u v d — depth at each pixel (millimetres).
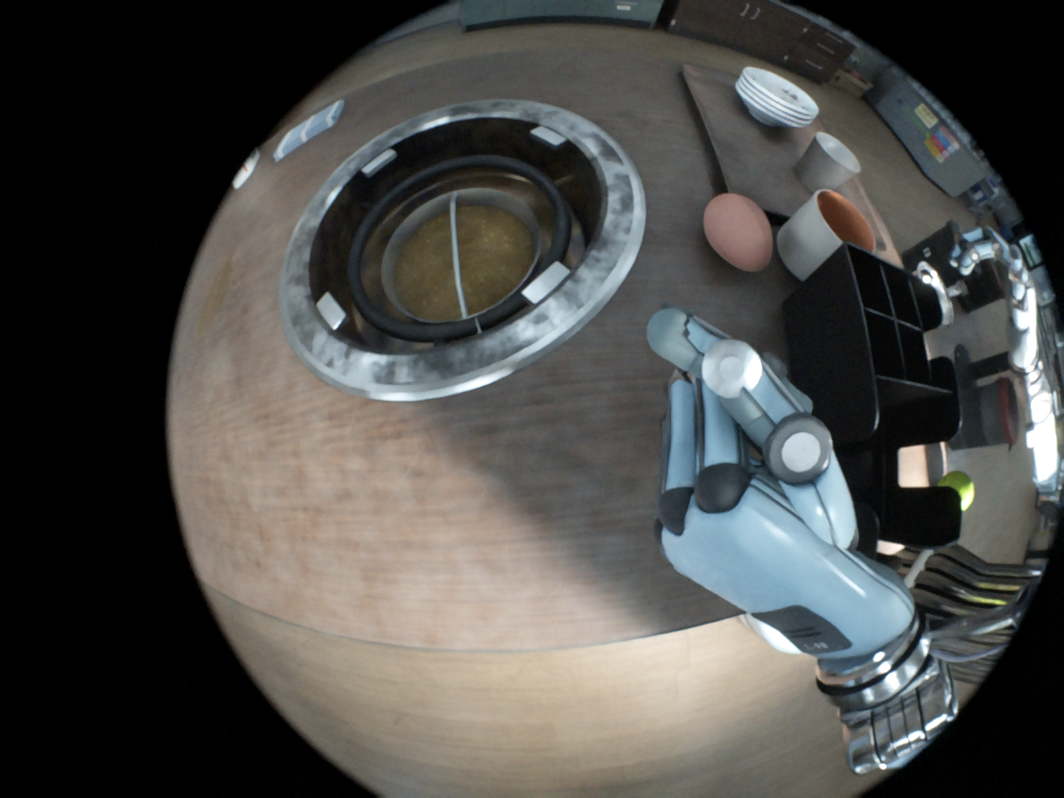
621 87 334
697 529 115
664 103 340
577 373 267
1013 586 231
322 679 672
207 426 184
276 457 208
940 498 227
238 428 199
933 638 92
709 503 108
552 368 264
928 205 1737
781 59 1586
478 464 245
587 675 877
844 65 1625
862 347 199
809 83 1758
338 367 230
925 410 254
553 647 233
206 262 189
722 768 873
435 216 377
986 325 1654
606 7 1208
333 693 670
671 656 928
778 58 1584
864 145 1657
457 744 742
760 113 336
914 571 468
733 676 948
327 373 227
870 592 98
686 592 257
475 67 306
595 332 274
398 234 345
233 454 194
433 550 229
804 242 275
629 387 272
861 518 193
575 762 803
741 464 112
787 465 105
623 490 260
